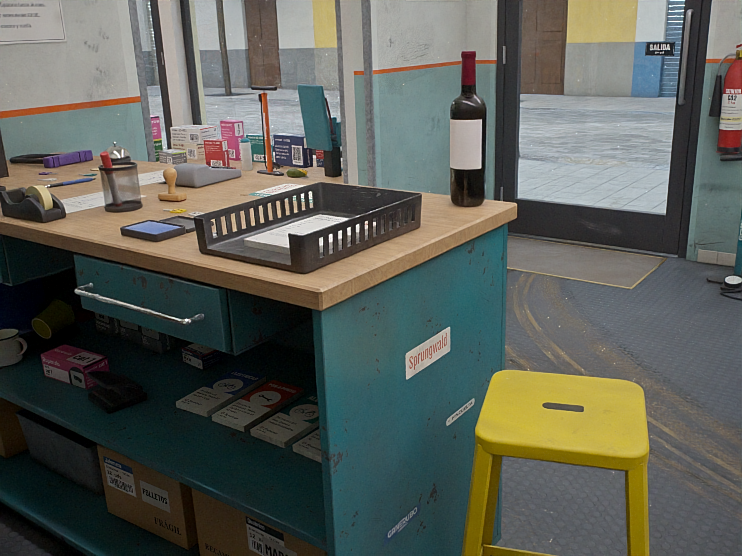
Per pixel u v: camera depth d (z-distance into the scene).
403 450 1.411
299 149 5.313
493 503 1.591
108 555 1.827
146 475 1.841
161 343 2.079
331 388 1.197
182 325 1.343
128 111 2.796
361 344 1.245
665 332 3.247
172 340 2.106
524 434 1.228
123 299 1.431
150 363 2.034
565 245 4.543
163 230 1.432
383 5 3.920
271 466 1.532
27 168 2.269
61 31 2.534
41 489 2.105
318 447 1.568
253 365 1.998
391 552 1.436
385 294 1.278
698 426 2.495
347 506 1.289
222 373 1.958
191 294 1.303
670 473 2.245
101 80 2.686
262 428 1.651
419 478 1.479
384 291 1.274
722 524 2.012
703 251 4.127
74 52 2.587
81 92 2.632
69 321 2.253
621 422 1.253
